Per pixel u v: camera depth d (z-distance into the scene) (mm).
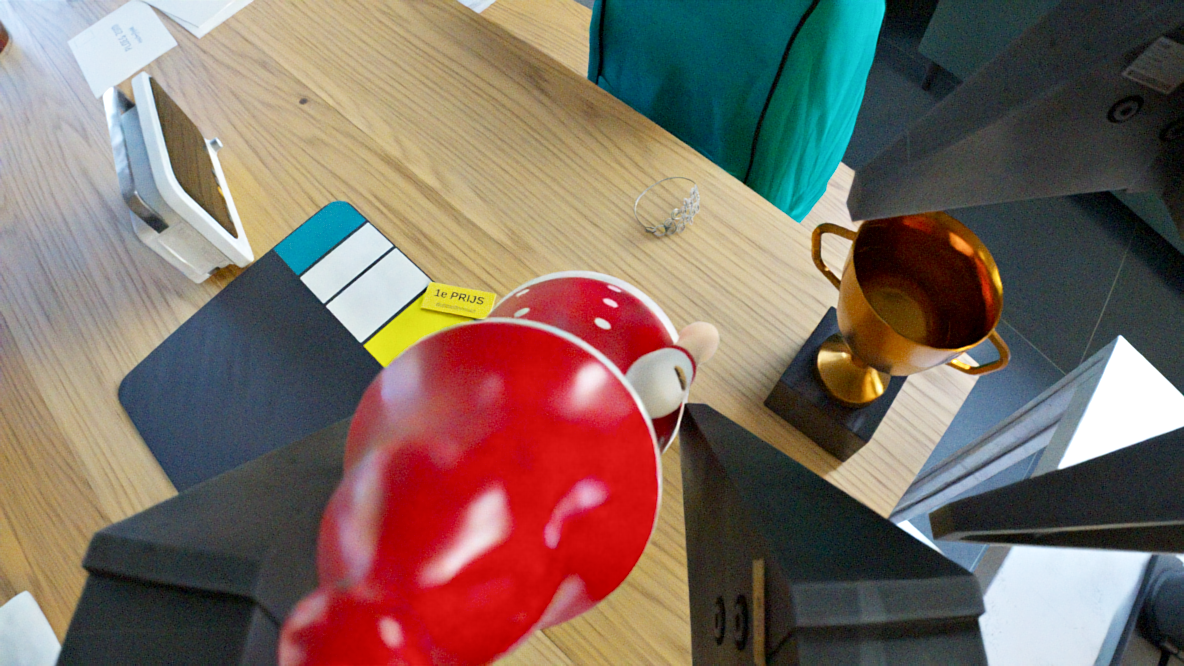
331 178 597
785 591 75
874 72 1698
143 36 701
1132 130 109
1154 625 398
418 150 609
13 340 529
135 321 536
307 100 641
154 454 484
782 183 720
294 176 599
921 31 1788
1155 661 393
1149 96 100
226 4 714
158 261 562
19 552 447
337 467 106
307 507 90
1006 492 96
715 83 656
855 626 72
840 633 72
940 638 71
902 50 1744
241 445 488
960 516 101
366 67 659
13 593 432
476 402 64
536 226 571
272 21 700
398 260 556
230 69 667
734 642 97
